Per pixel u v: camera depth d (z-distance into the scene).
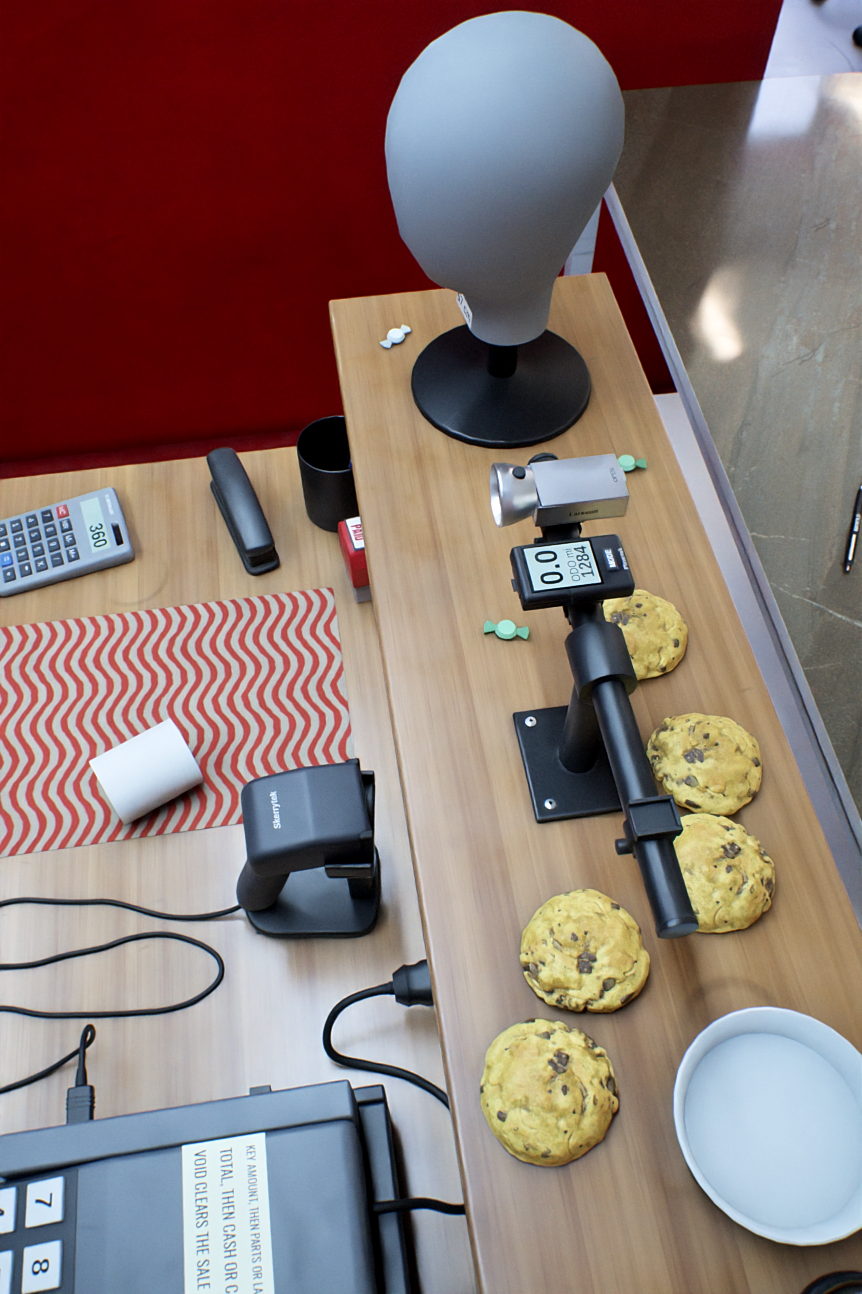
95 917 0.915
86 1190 0.631
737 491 1.216
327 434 1.137
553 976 0.661
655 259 1.456
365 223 2.098
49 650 1.070
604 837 0.739
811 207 1.521
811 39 3.535
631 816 0.585
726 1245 0.600
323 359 2.365
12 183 1.922
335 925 0.895
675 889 0.570
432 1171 0.802
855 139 1.617
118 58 1.771
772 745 0.779
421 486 0.925
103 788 0.983
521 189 0.747
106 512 1.149
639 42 1.881
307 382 2.413
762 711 0.795
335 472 1.073
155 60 1.783
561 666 0.819
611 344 1.027
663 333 1.401
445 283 0.843
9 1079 0.841
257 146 1.934
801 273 1.437
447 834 0.741
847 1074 0.641
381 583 0.866
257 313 2.236
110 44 1.751
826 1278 0.582
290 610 1.096
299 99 1.874
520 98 0.713
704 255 1.460
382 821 0.964
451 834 0.741
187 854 0.947
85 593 1.111
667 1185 0.617
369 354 1.021
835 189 1.545
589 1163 0.624
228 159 1.946
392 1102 0.830
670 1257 0.597
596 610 0.675
